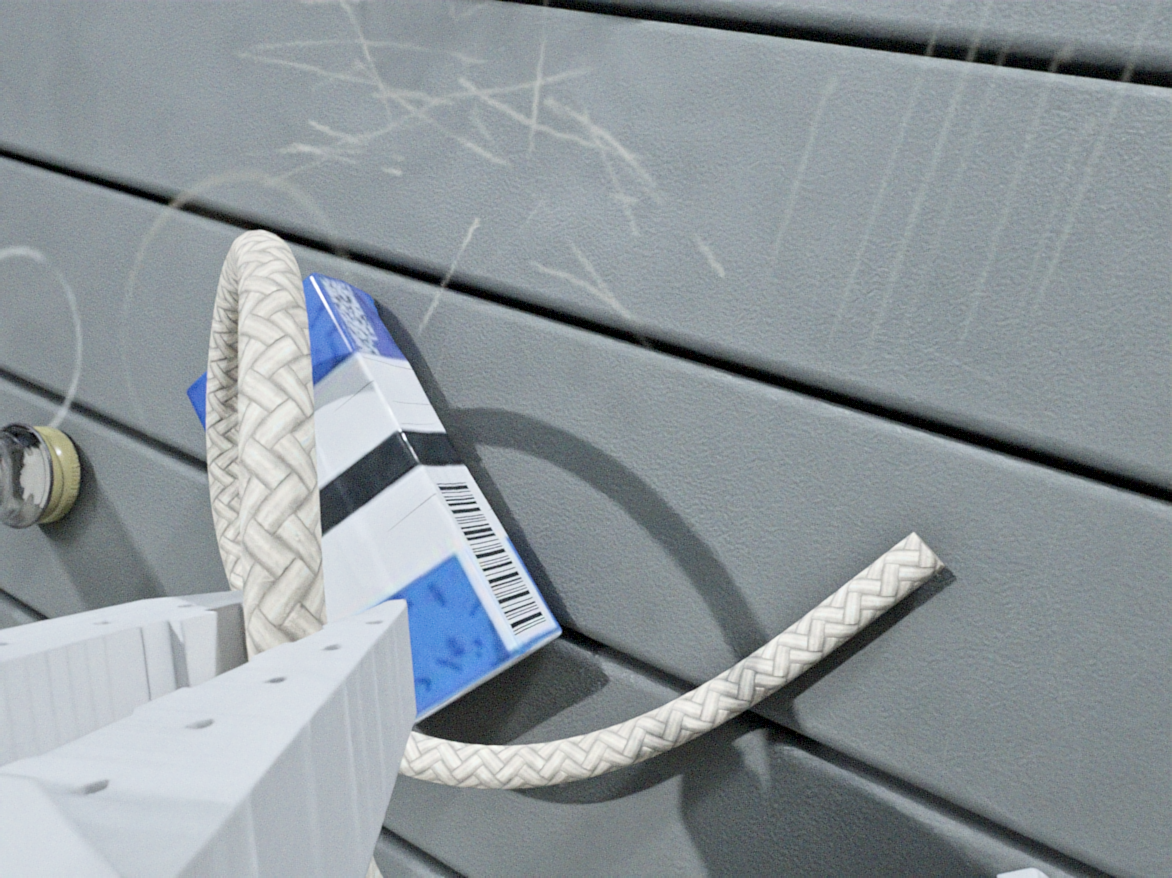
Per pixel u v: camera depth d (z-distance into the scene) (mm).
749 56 174
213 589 237
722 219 177
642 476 185
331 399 187
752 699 166
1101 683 150
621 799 187
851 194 167
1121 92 148
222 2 234
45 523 266
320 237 221
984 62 163
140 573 248
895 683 164
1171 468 145
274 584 87
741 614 176
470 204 202
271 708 59
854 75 166
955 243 159
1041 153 153
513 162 197
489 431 200
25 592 270
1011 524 155
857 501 166
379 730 77
